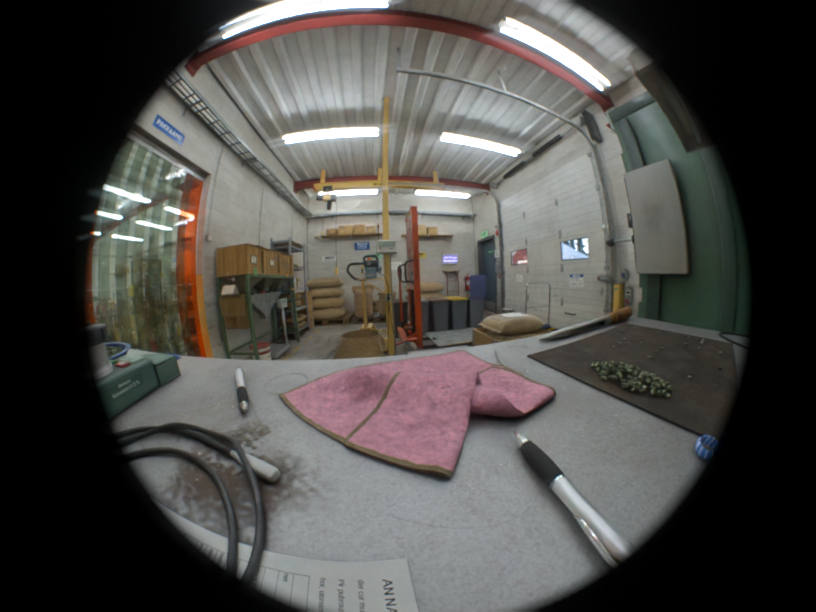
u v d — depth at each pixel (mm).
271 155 2665
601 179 1824
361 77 1576
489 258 5554
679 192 253
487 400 160
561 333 348
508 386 196
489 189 4832
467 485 93
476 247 5980
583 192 2190
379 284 5615
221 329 1782
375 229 5208
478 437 137
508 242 4288
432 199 5703
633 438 84
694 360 124
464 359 299
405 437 138
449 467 105
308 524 59
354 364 297
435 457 114
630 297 1704
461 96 1962
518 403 166
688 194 233
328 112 2119
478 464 109
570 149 2219
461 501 81
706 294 226
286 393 193
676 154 223
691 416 60
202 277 1487
